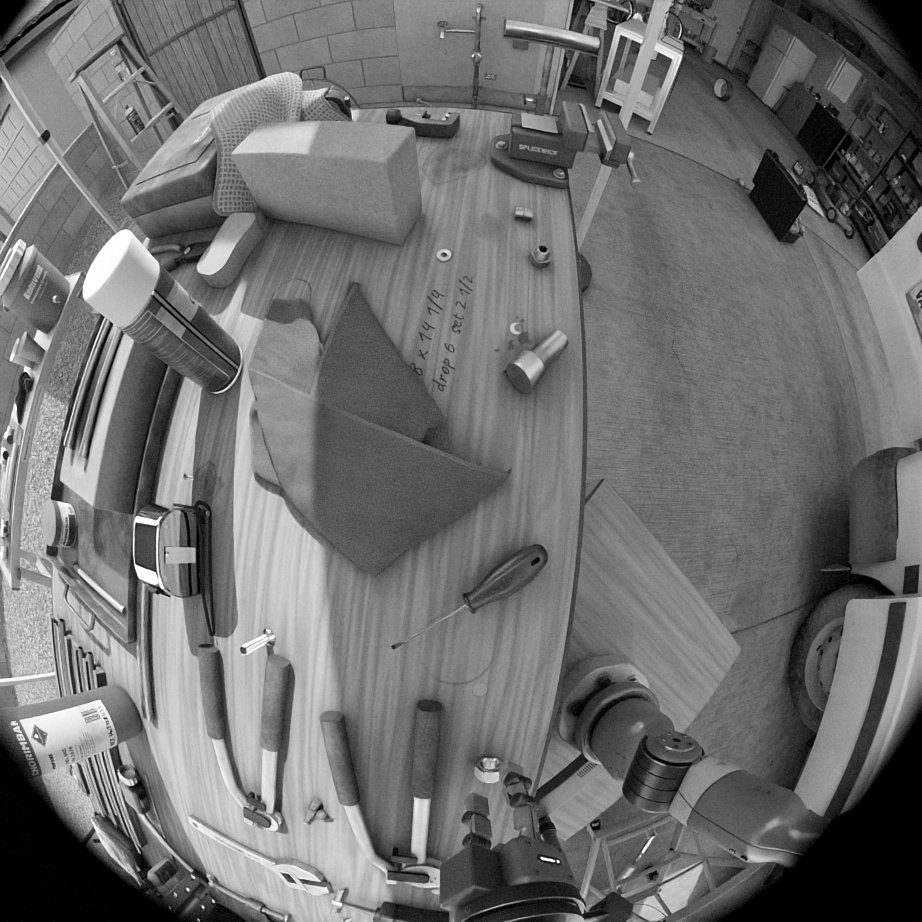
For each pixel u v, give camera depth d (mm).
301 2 1043
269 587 248
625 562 423
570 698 322
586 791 284
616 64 2283
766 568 837
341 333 313
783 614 756
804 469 955
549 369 314
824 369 1126
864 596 396
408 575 256
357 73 1563
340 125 282
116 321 162
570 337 326
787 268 1364
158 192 310
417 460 261
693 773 123
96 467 210
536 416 300
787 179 1110
